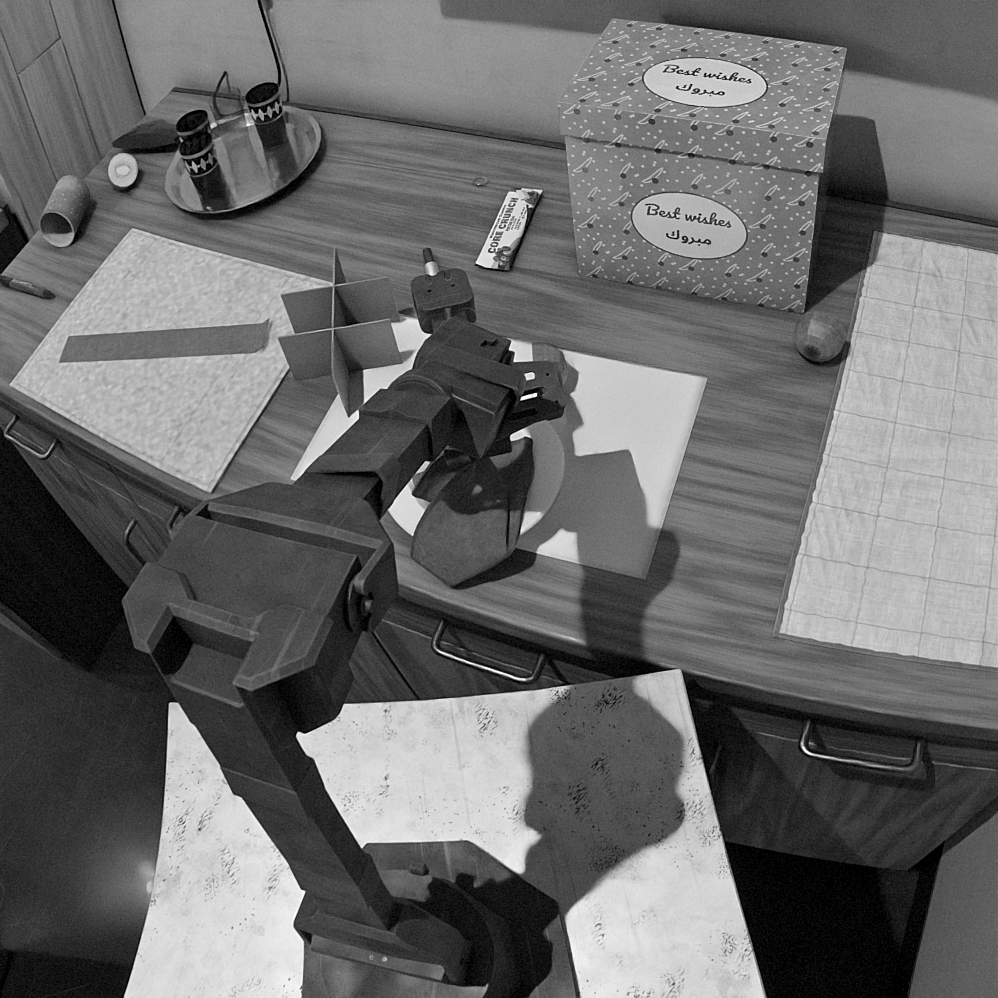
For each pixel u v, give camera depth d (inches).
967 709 28.17
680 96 37.53
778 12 43.79
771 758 36.12
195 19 53.19
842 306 42.39
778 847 48.90
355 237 45.16
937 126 45.55
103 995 42.15
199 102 54.82
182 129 50.95
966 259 44.79
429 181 48.56
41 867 46.51
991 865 37.30
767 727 33.46
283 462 34.89
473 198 47.55
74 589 55.89
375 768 24.83
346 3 49.60
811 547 33.16
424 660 39.24
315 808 12.88
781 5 43.51
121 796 50.27
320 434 36.07
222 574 12.74
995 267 44.44
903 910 49.20
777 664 29.68
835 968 46.06
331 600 12.69
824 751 34.12
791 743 34.22
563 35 47.66
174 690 11.27
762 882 51.33
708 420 37.52
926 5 41.53
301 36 52.00
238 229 45.46
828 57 40.10
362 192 47.82
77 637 55.94
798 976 45.69
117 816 49.19
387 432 18.98
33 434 40.47
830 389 38.81
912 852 44.41
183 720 24.80
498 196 47.70
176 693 11.31
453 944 16.17
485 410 21.26
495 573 31.96
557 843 23.57
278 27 51.96
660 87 38.00
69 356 37.86
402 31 49.98
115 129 57.59
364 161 49.84
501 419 22.42
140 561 42.26
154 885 20.55
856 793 37.51
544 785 25.08
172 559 12.78
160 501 37.76
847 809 39.73
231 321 40.33
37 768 50.89
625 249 41.78
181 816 22.20
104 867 46.73
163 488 34.03
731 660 29.78
